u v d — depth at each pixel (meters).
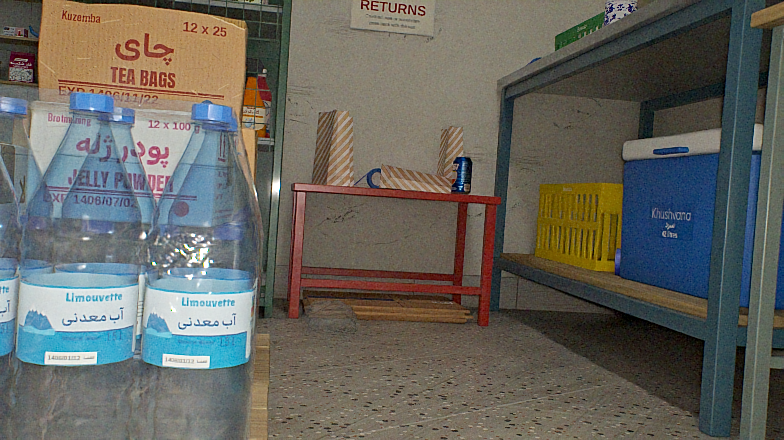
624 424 1.415
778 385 1.863
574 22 2.884
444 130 2.755
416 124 2.803
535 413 1.445
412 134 2.802
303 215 2.327
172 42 1.036
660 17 1.660
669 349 2.253
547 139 2.884
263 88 2.576
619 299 1.769
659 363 2.027
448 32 2.809
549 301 2.909
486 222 2.422
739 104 1.363
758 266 1.327
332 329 2.191
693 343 2.394
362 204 2.782
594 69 2.304
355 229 2.781
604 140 2.920
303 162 2.743
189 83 1.043
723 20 1.654
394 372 1.702
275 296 2.745
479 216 2.853
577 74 2.406
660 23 1.664
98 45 1.017
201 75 1.046
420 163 2.810
